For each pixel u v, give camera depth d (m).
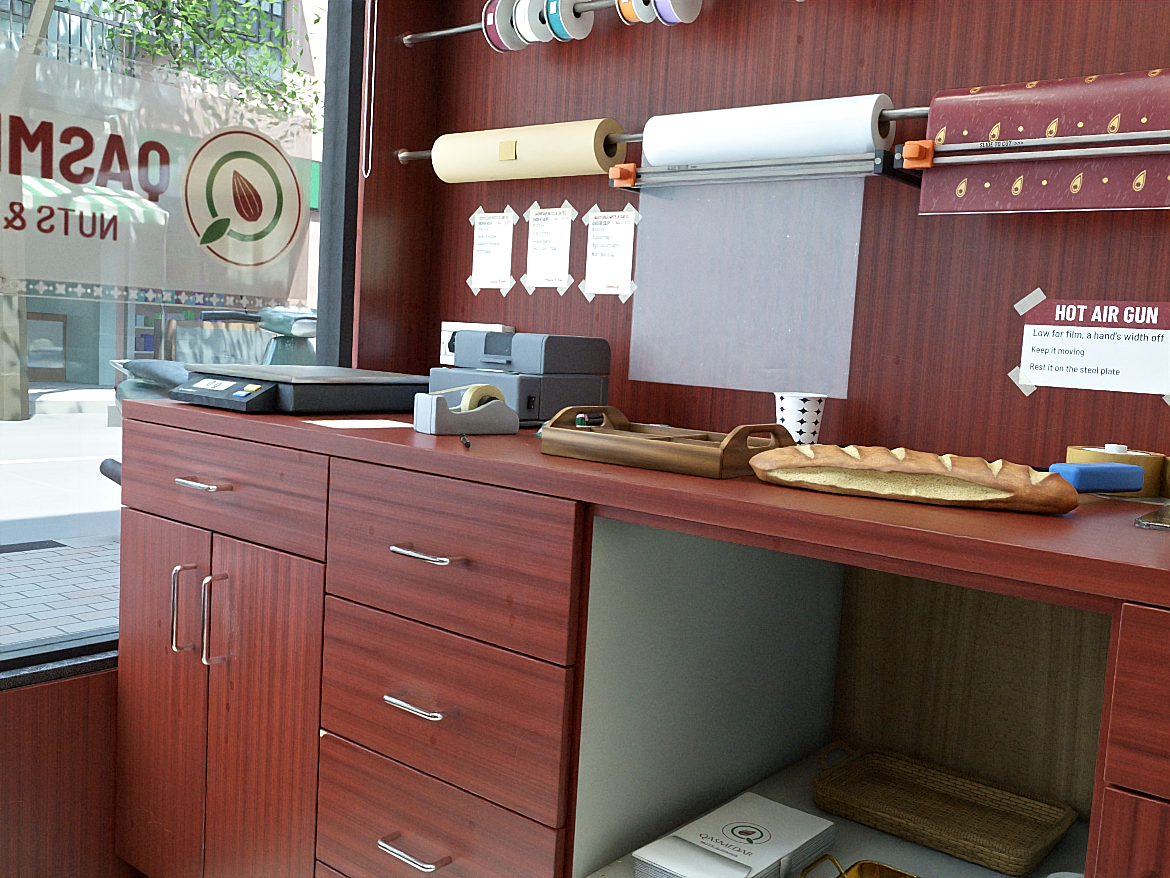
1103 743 0.893
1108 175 1.343
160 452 1.764
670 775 1.407
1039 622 1.555
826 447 1.179
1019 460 1.554
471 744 1.334
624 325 1.989
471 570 1.322
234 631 1.649
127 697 1.861
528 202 2.126
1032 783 1.570
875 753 1.652
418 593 1.384
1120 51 1.451
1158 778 0.850
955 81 1.591
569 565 1.223
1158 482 1.282
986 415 1.581
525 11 1.941
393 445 1.404
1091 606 0.895
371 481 1.434
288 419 1.647
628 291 1.980
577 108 2.040
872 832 1.449
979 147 1.416
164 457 1.756
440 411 1.534
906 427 1.658
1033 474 1.093
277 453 1.563
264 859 1.622
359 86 2.209
